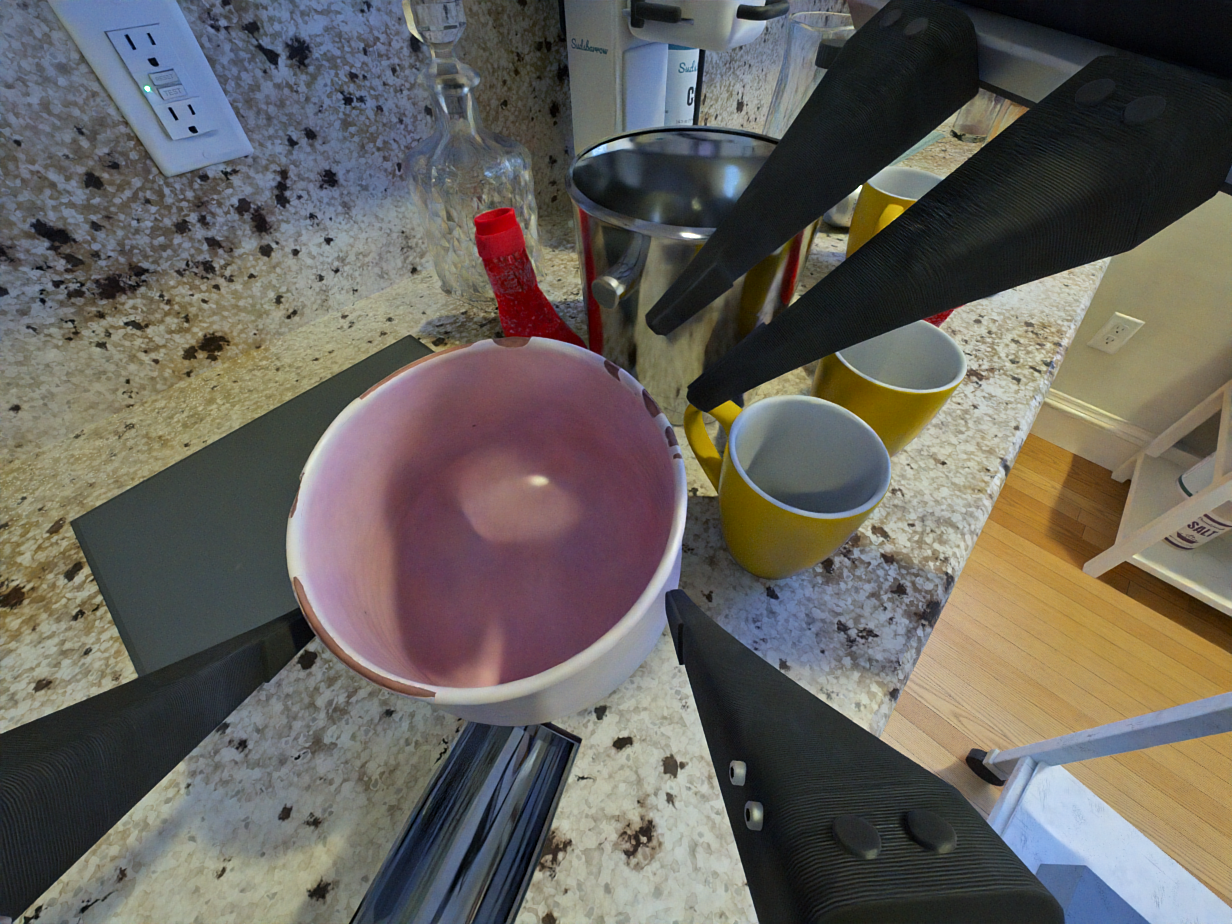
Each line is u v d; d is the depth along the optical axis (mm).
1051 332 507
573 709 131
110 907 222
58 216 348
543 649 168
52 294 366
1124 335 1325
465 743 240
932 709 1088
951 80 95
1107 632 1196
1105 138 67
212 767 259
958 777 1004
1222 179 68
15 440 392
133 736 71
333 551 124
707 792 252
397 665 119
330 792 252
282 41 389
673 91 635
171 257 407
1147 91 66
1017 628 1205
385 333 509
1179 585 1152
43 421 400
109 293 390
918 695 1107
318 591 108
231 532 349
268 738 268
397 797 251
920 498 371
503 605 176
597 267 334
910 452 401
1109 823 781
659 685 286
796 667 292
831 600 319
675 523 111
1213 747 1032
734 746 64
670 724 273
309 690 285
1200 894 722
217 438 414
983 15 91
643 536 182
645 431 140
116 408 433
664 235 282
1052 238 72
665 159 411
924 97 96
